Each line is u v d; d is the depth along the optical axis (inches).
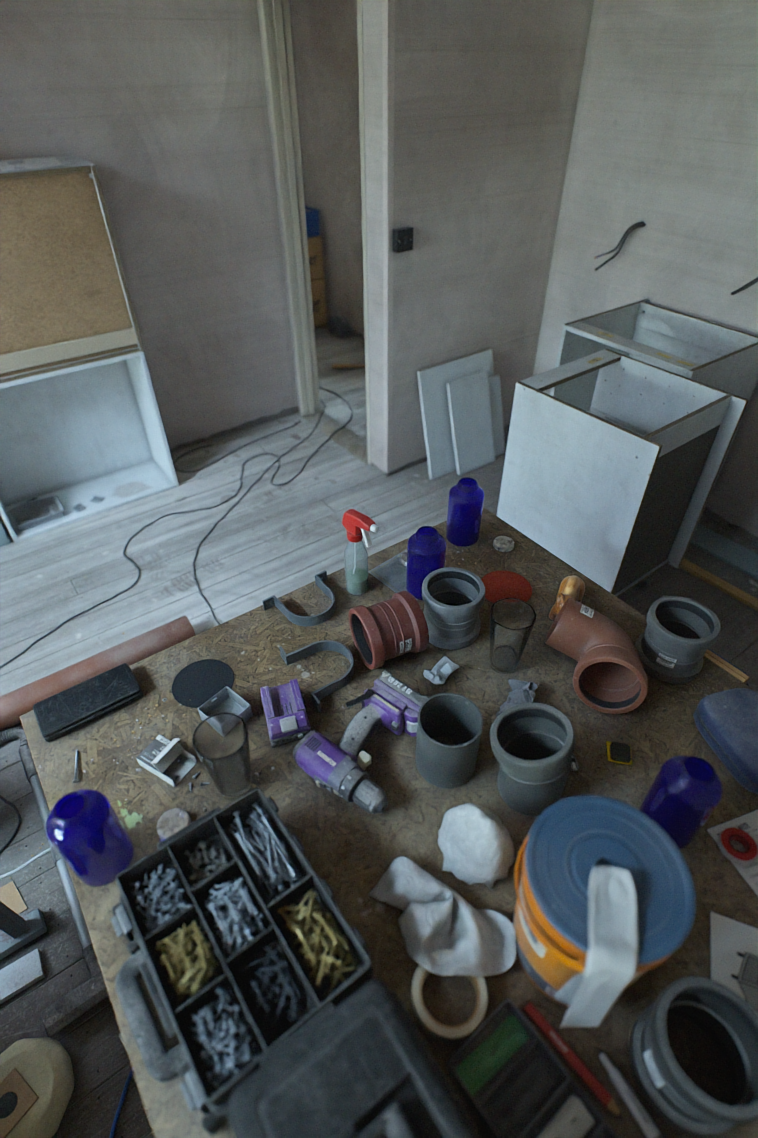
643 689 44.37
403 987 33.27
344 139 159.13
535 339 132.00
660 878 28.57
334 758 41.32
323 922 31.96
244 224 119.47
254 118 110.75
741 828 39.84
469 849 35.93
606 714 46.70
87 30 91.53
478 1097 29.70
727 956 34.26
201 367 129.74
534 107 101.26
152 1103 29.68
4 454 114.34
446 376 120.38
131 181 104.84
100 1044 55.68
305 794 41.85
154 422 118.12
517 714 40.66
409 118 89.82
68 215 90.89
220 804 41.33
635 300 111.17
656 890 28.17
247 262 123.71
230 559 107.97
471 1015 32.30
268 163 116.15
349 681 49.23
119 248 109.11
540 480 86.24
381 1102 24.14
